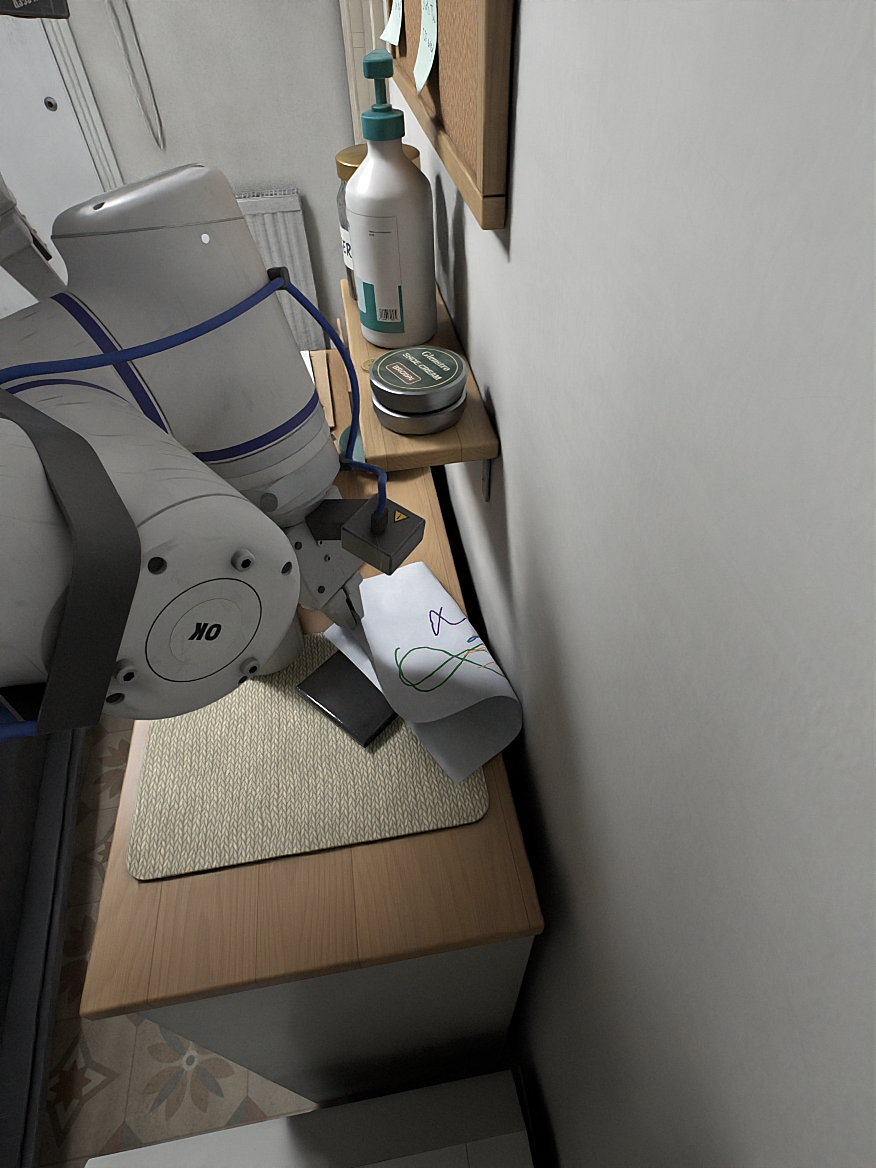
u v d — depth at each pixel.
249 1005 0.529
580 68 0.250
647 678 0.268
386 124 0.479
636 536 0.259
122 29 1.763
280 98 1.925
